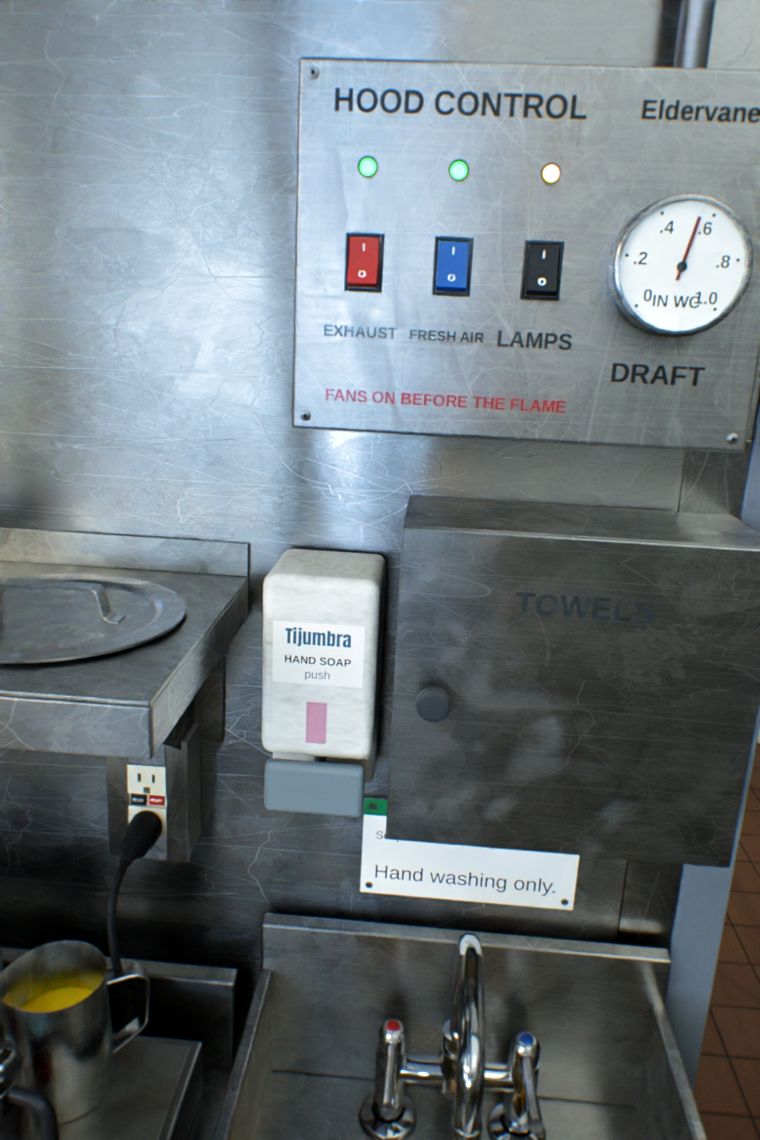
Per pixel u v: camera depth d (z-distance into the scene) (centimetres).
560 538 59.5
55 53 64.9
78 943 71.2
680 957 81.2
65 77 65.3
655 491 70.2
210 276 68.3
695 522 66.2
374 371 60.5
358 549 73.4
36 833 83.4
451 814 65.8
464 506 68.0
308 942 80.8
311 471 71.9
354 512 72.6
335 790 68.2
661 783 63.8
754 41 61.2
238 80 64.4
